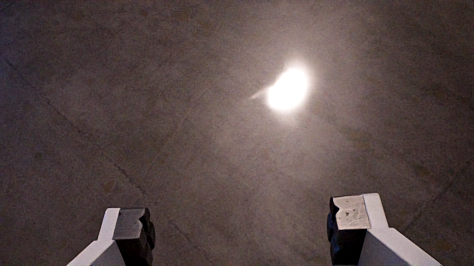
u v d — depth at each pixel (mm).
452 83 350
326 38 385
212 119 372
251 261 322
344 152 343
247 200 340
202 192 349
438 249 305
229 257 326
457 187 319
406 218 316
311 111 361
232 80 384
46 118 400
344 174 336
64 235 353
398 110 349
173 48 408
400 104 351
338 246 137
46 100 408
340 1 398
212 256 328
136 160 369
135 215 146
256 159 352
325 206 329
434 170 326
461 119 338
